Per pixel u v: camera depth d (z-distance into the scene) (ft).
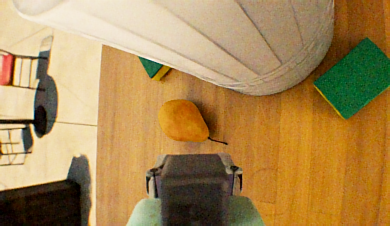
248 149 1.067
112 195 1.563
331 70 0.828
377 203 0.790
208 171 0.241
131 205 1.462
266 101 1.030
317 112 0.919
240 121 1.092
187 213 0.233
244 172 1.074
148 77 1.414
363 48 0.771
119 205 1.523
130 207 1.466
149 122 1.398
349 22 0.859
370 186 0.807
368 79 0.762
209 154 0.300
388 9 0.781
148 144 1.397
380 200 0.785
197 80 1.226
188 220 0.234
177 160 0.277
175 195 0.229
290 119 0.974
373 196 0.799
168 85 1.329
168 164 0.266
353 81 0.788
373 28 0.813
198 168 0.250
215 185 0.230
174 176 0.232
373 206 0.796
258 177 1.039
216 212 0.234
